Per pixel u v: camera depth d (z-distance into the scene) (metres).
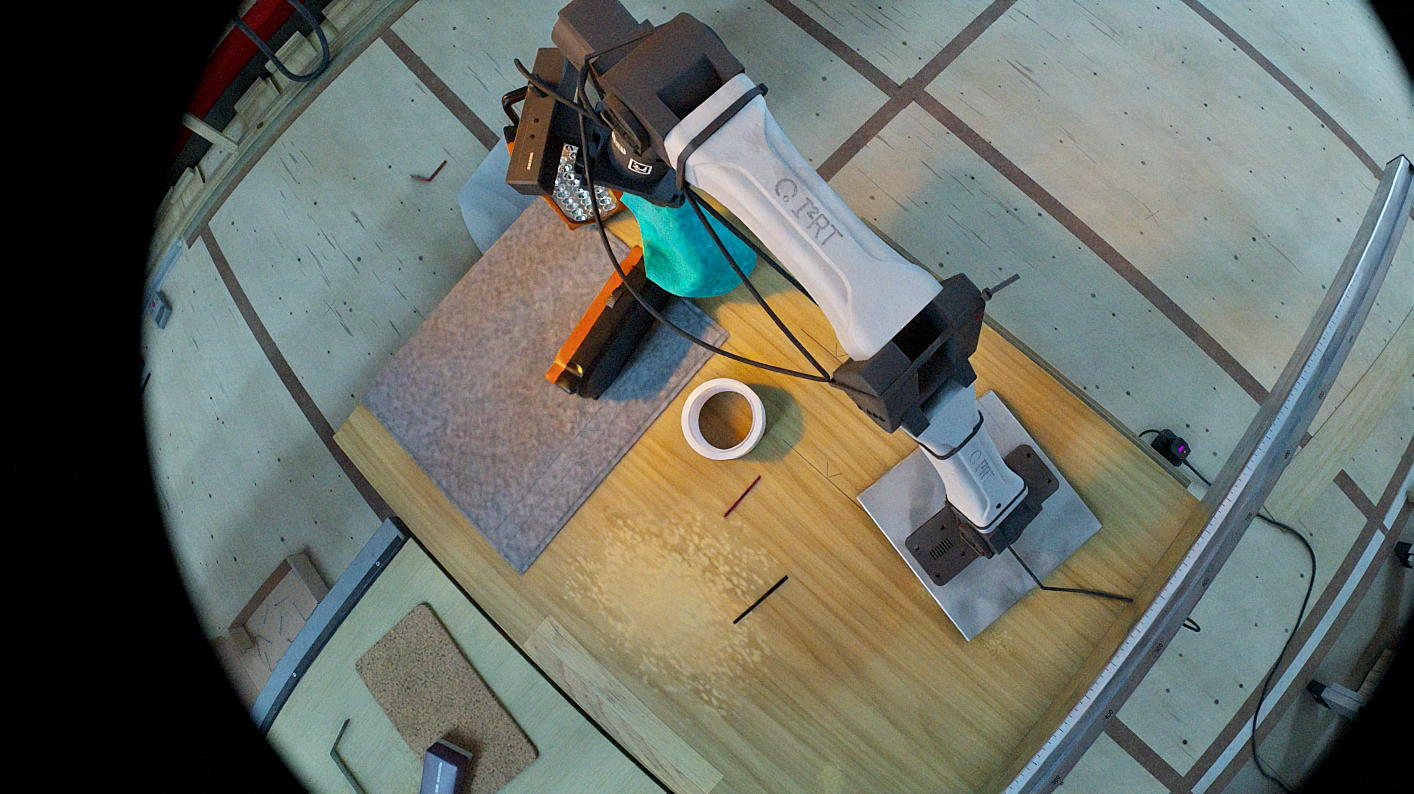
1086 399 0.757
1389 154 1.551
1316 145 1.559
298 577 1.353
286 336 1.541
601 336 0.677
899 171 1.570
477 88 1.659
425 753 0.647
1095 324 1.482
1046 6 1.655
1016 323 1.489
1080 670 0.676
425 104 1.657
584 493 0.732
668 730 0.681
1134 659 0.649
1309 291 1.482
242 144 1.634
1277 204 1.528
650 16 1.682
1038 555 0.695
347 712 0.689
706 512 0.727
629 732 0.682
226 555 1.431
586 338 0.677
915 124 1.594
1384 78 1.602
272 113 1.658
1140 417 1.437
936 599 0.690
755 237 0.789
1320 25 1.638
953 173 1.565
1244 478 0.674
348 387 1.508
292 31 1.671
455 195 1.598
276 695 0.688
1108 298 1.494
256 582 1.416
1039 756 0.626
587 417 0.749
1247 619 1.338
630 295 0.685
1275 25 1.636
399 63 1.689
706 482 0.734
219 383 1.523
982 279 1.511
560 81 0.448
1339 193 1.531
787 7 1.673
